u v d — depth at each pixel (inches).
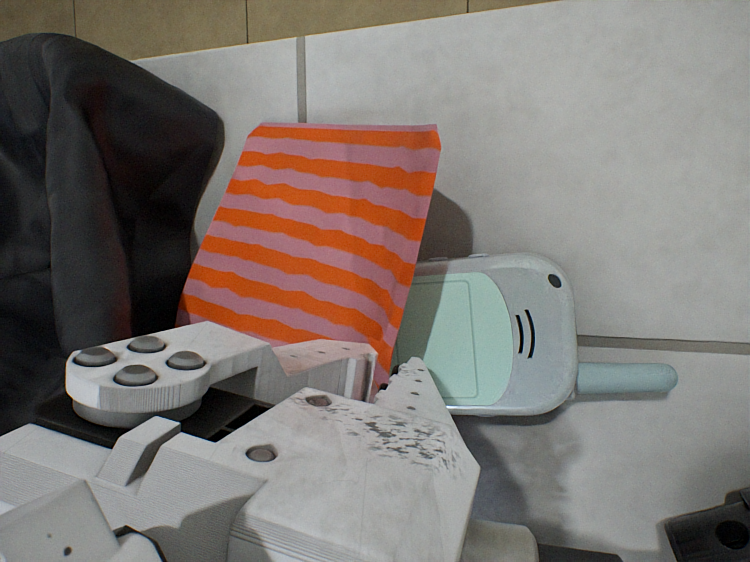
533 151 7.10
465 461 3.63
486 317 6.56
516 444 7.52
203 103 8.61
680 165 6.58
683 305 6.71
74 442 3.33
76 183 6.54
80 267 6.22
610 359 7.03
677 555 5.88
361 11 43.08
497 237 7.35
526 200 7.18
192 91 8.65
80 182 6.56
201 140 8.24
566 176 7.00
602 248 6.94
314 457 3.15
